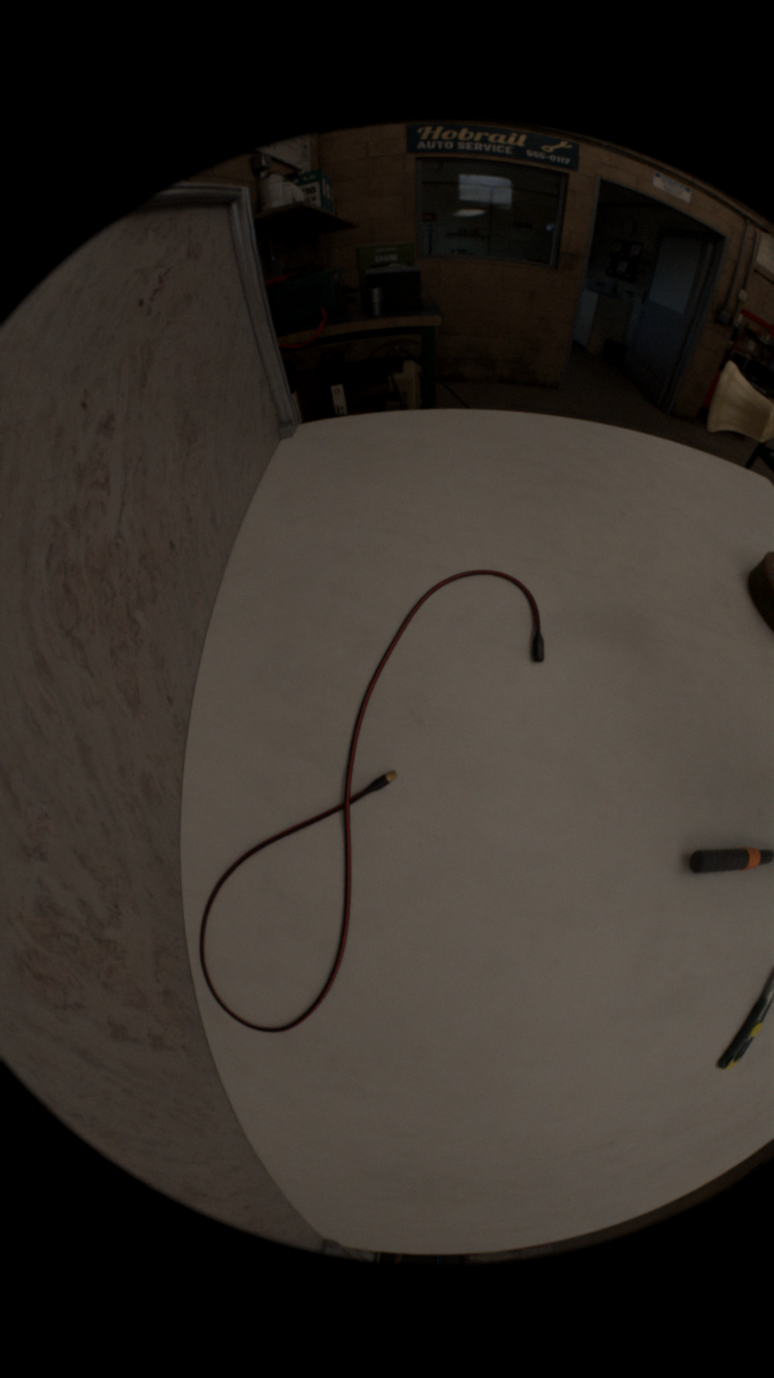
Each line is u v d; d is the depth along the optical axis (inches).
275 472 20.43
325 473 20.06
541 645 15.07
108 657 8.98
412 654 15.31
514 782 13.44
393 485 19.38
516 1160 5.92
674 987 9.86
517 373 75.64
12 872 3.39
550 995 10.29
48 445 3.94
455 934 11.37
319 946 11.02
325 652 15.34
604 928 11.26
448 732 14.13
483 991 10.47
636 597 16.65
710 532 19.13
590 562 17.36
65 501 5.65
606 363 98.57
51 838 5.39
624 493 19.84
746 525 20.04
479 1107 7.97
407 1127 7.34
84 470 6.03
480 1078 8.73
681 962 10.32
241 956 10.56
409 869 12.26
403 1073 8.84
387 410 42.46
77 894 5.74
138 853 9.38
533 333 62.13
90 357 3.52
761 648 15.86
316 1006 9.83
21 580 4.60
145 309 4.33
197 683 14.79
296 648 15.41
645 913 11.37
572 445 21.77
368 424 22.47
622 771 13.54
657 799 13.08
